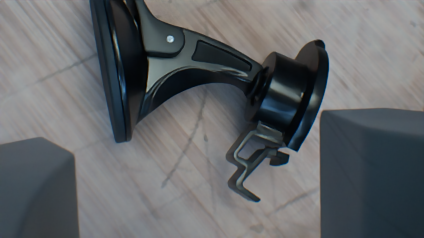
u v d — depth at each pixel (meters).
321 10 0.293
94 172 0.251
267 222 0.253
